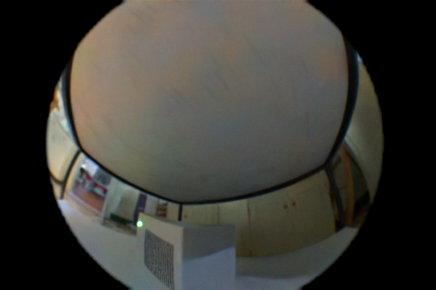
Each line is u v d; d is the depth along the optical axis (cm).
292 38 7.0
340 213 15.1
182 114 19.5
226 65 12.8
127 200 138.7
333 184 28.2
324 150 29.0
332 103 13.6
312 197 42.6
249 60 11.8
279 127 21.5
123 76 11.6
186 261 10.8
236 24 7.4
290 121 19.9
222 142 25.5
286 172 41.1
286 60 10.5
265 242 43.3
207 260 14.0
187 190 57.5
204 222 81.1
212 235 20.4
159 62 11.5
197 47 10.5
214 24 7.6
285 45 8.5
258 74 13.4
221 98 17.1
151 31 6.9
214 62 12.4
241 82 14.8
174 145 26.5
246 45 10.0
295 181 47.8
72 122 13.2
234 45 10.2
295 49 8.4
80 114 13.8
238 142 25.5
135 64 10.7
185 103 17.8
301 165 37.1
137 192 167.9
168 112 19.0
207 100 17.4
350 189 20.0
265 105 17.7
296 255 16.1
